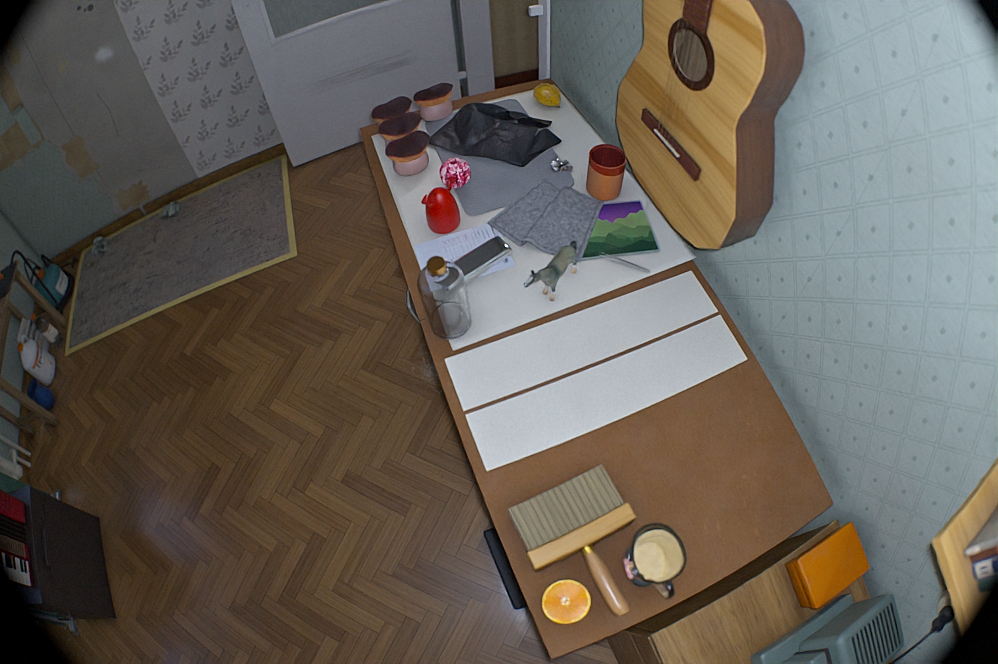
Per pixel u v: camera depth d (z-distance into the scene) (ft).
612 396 2.873
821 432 2.610
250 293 6.630
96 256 7.328
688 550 2.372
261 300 6.556
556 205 3.578
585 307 3.201
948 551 1.007
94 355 6.173
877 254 1.865
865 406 2.174
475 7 6.980
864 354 2.116
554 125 4.161
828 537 2.239
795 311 2.619
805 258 2.402
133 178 7.048
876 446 2.120
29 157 5.395
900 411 1.904
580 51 4.048
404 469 5.295
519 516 2.396
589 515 2.370
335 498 5.121
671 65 2.321
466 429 2.814
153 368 6.032
